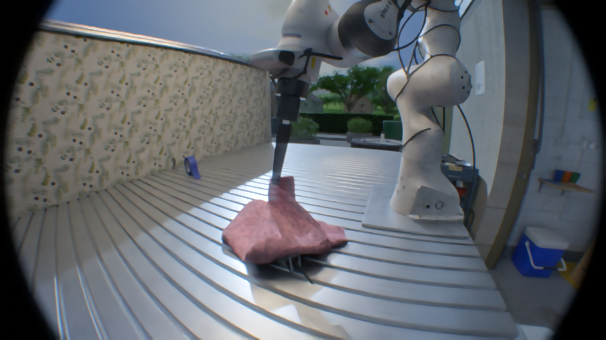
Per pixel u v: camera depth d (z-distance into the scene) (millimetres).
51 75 335
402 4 244
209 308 208
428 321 175
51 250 214
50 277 161
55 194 393
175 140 942
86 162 506
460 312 173
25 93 276
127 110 655
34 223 275
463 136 1681
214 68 1106
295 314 214
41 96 321
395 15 237
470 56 1320
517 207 905
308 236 317
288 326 204
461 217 389
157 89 782
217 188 666
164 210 476
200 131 1100
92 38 427
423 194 416
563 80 674
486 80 1083
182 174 828
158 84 780
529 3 574
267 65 285
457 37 343
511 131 879
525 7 602
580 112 649
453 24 329
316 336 189
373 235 393
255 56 273
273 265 312
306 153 1280
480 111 1249
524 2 594
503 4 668
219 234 394
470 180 1238
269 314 217
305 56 289
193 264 291
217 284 256
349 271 301
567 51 607
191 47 883
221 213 488
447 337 145
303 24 276
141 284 228
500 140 937
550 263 752
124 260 269
